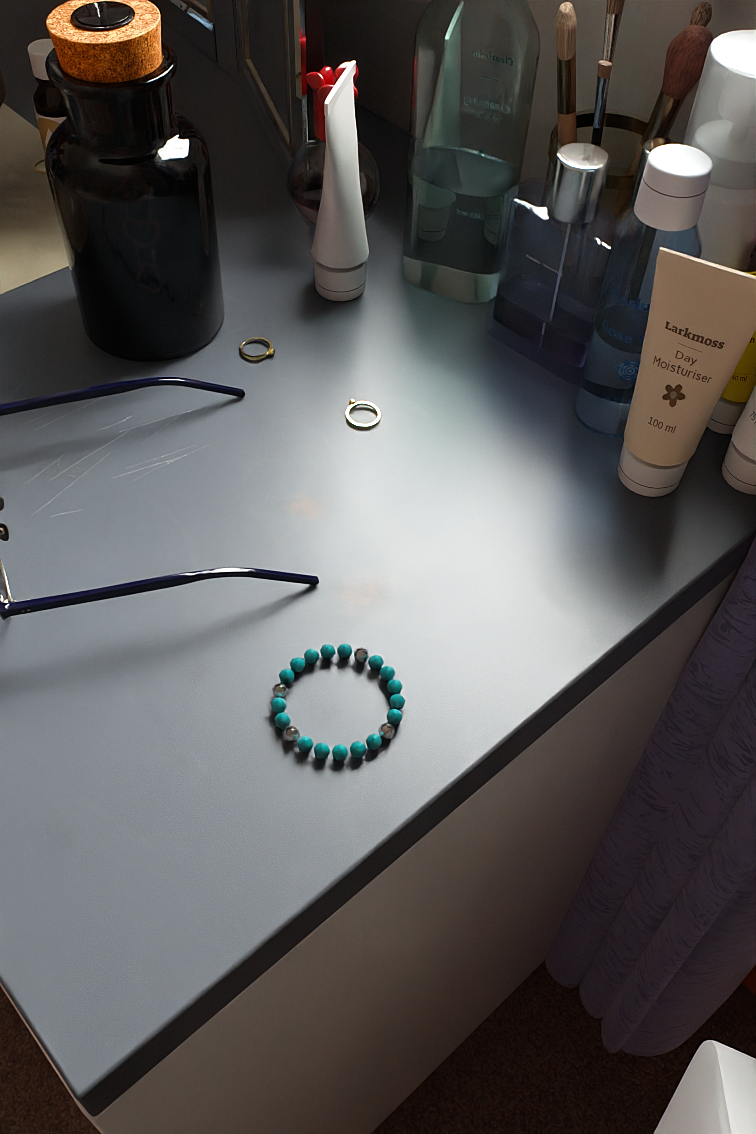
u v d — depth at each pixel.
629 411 0.561
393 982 0.660
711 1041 0.468
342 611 0.524
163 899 0.427
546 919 0.958
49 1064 1.059
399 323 0.673
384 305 0.684
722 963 0.868
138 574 0.535
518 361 0.652
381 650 0.509
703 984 0.906
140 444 0.595
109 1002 0.401
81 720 0.479
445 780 0.466
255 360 0.645
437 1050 0.990
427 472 0.588
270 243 0.725
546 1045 1.085
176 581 0.497
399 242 0.731
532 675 0.503
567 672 0.504
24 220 0.732
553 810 0.676
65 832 0.444
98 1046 0.391
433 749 0.475
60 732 0.475
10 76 0.867
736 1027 1.103
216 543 0.550
